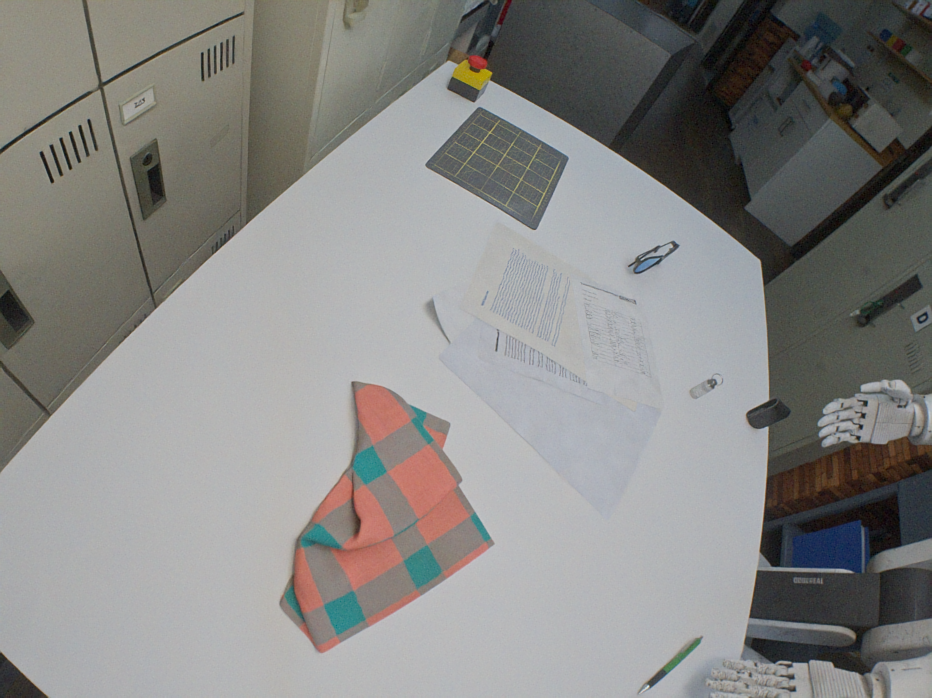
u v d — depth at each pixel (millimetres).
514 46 1481
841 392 1059
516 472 506
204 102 640
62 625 374
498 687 396
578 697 395
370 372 539
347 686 385
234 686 373
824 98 1791
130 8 419
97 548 412
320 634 393
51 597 383
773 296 1601
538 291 634
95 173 534
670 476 530
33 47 353
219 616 401
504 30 1465
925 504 698
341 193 673
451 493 484
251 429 489
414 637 413
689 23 4841
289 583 419
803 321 1358
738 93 3077
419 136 776
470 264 643
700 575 470
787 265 2188
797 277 1474
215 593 410
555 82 1461
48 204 493
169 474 455
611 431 547
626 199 804
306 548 423
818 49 2129
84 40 398
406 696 386
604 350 605
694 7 4768
